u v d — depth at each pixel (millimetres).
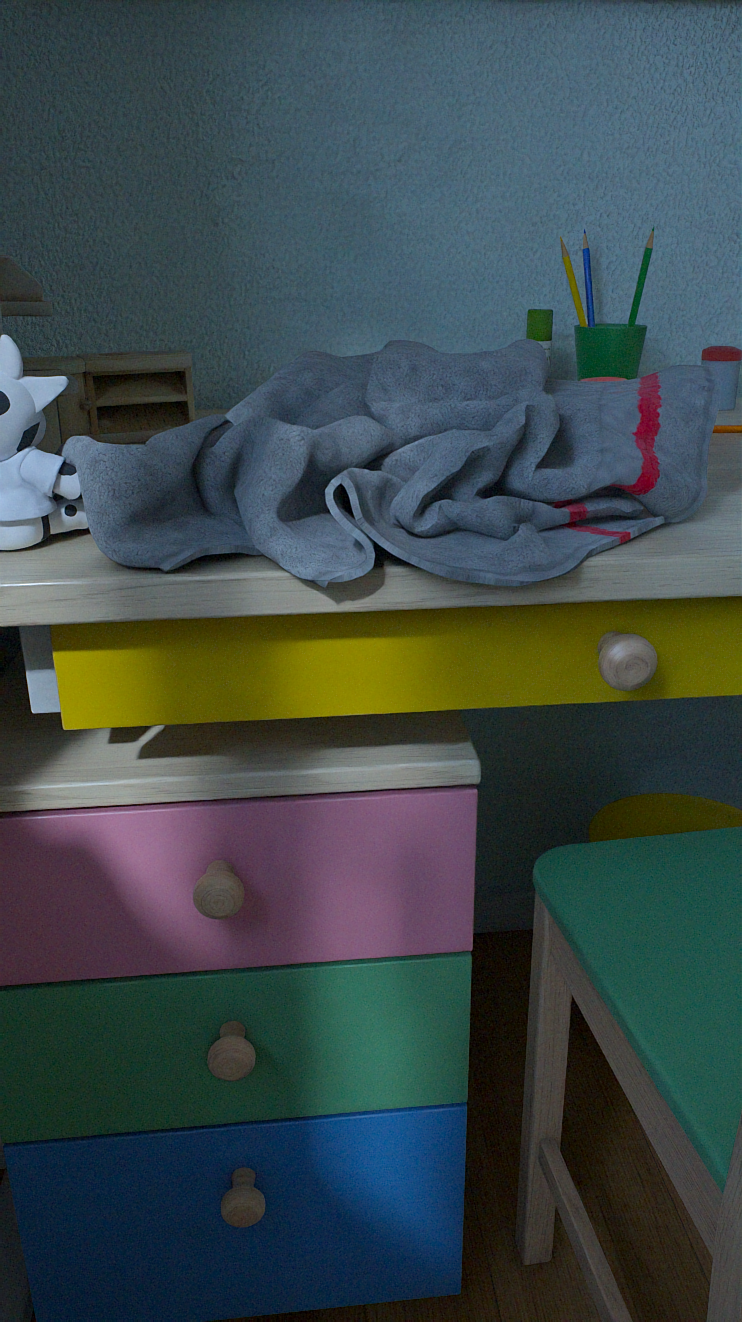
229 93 981
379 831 656
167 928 666
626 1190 986
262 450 540
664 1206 969
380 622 560
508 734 1272
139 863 646
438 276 1063
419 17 974
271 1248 783
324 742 671
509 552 509
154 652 553
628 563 525
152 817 635
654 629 579
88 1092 709
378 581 515
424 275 1061
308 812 645
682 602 575
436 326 1081
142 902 657
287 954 684
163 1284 785
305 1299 808
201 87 977
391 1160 763
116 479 504
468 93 1003
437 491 556
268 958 683
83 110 973
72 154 986
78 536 576
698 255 1083
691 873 774
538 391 580
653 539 559
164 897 657
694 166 1050
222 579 506
